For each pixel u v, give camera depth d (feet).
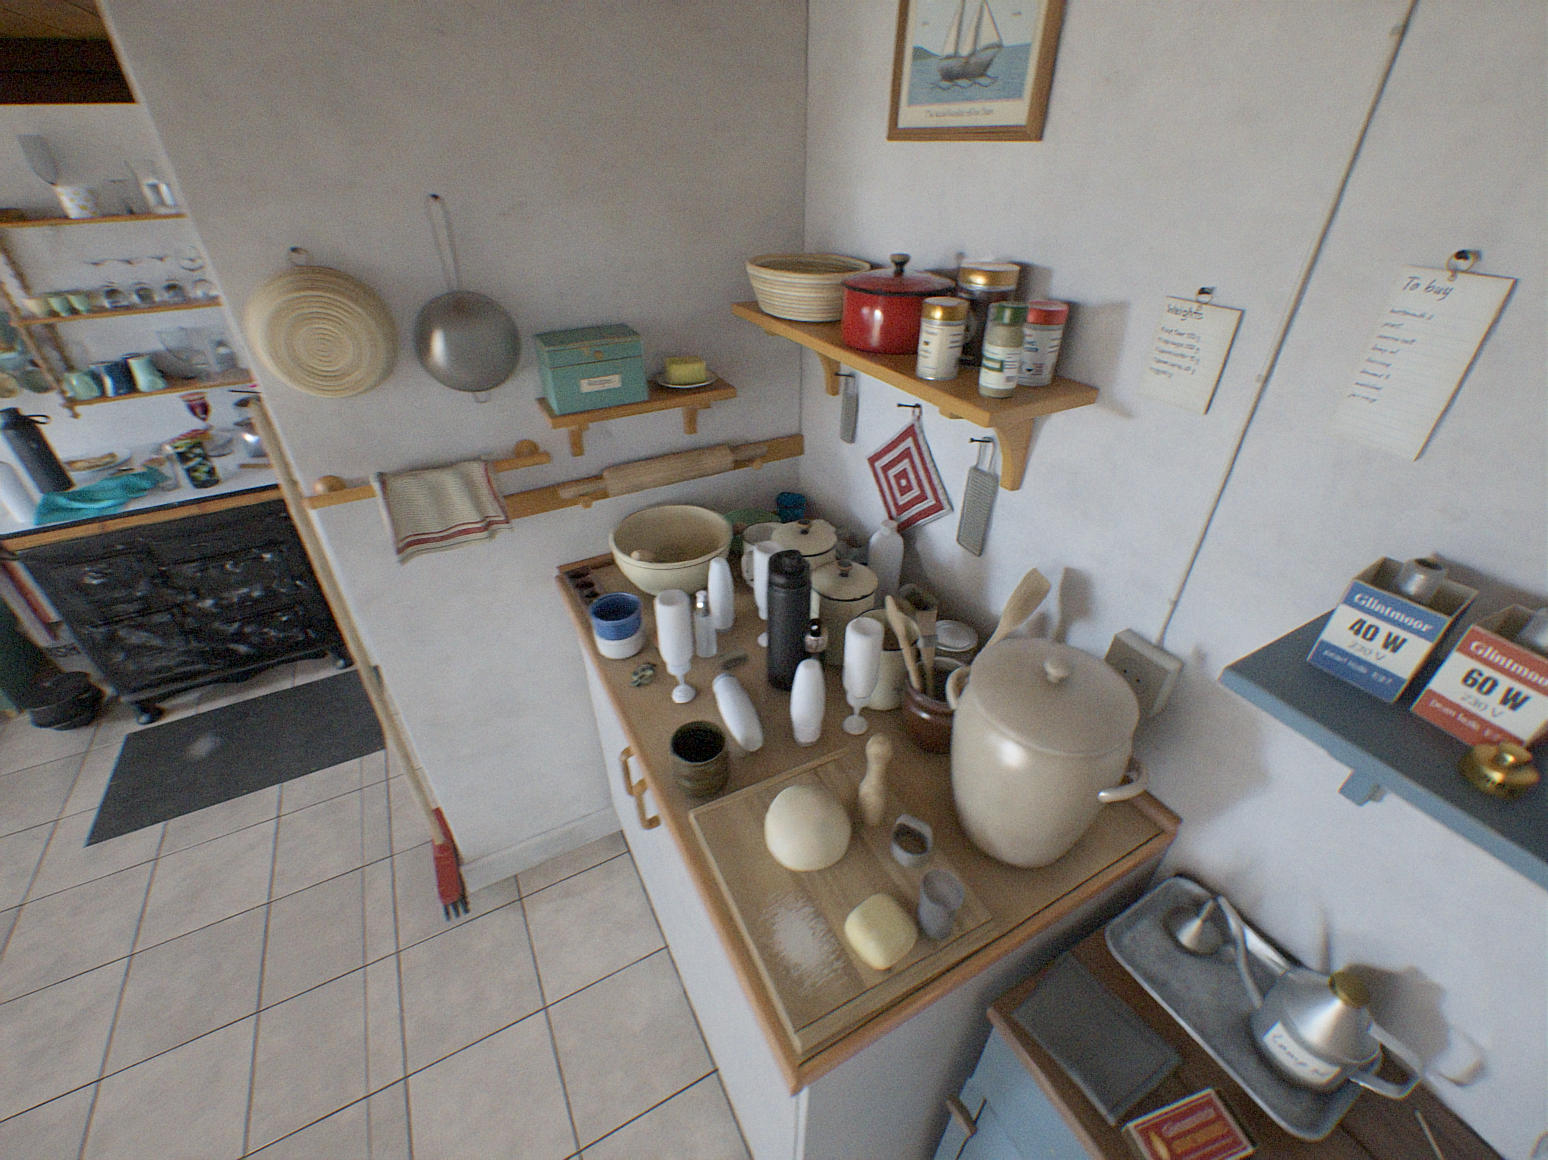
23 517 6.149
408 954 5.332
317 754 7.078
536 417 4.110
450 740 4.964
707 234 4.063
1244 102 2.020
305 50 2.849
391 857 6.070
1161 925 2.770
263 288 3.098
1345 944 2.415
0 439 7.194
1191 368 2.356
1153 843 2.888
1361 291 1.891
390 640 4.362
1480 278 1.650
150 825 6.322
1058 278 2.762
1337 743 1.692
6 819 6.370
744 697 3.475
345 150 3.074
